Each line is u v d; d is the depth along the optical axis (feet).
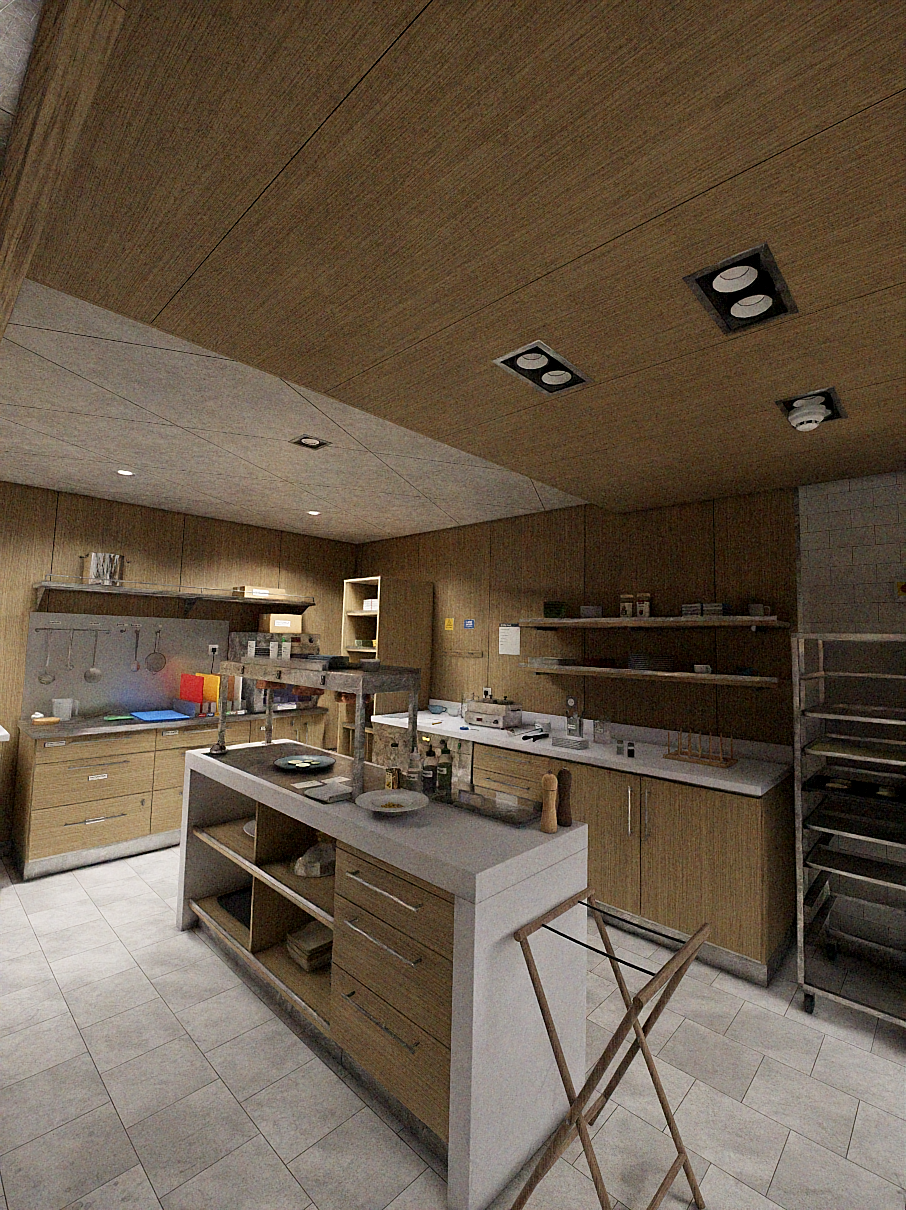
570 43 2.635
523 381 6.181
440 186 3.524
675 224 3.788
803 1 2.412
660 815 9.014
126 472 11.316
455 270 4.339
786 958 8.682
